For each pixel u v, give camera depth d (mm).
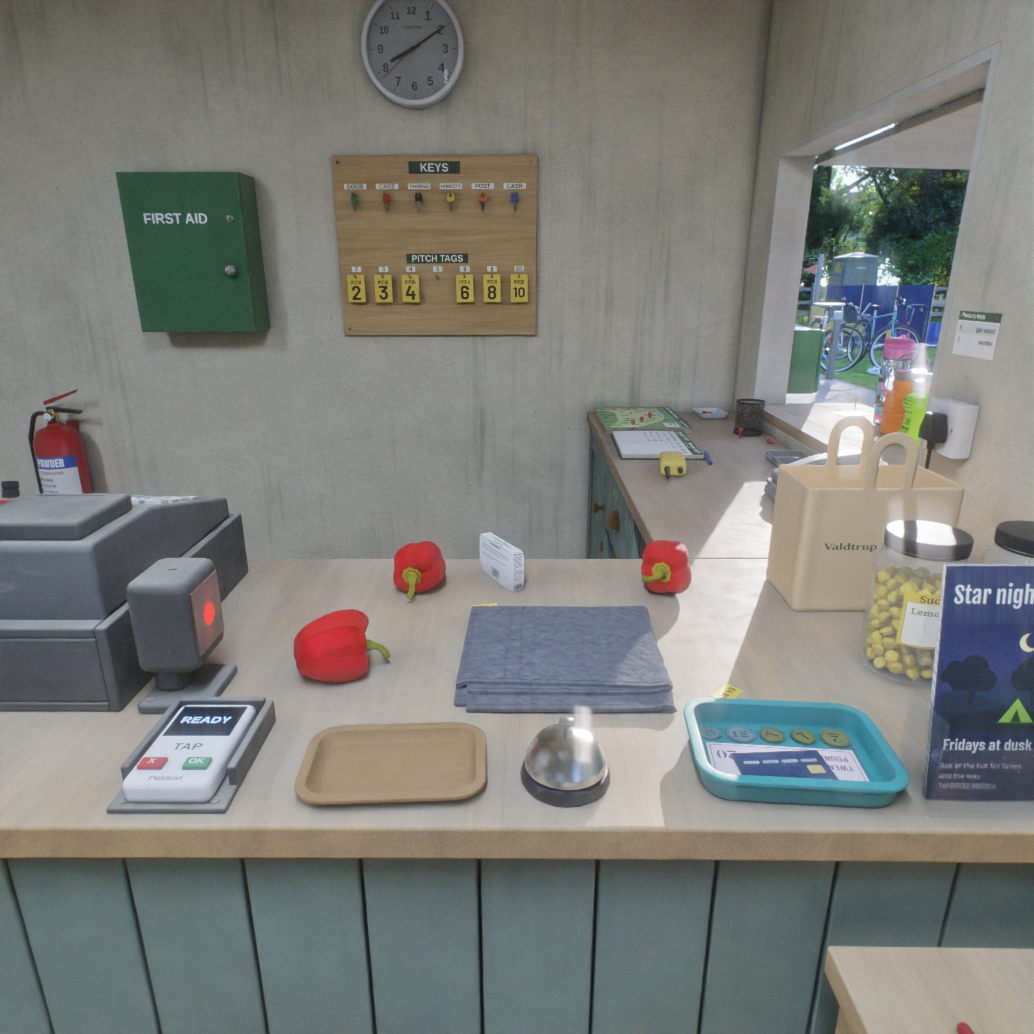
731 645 913
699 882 679
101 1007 738
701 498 1518
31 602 759
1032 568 607
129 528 812
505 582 1080
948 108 1415
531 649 871
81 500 815
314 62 2176
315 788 651
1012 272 1084
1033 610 612
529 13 2130
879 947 640
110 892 690
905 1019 578
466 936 703
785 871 673
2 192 2300
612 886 681
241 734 699
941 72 1268
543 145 2240
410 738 721
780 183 2068
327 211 2307
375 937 705
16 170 2280
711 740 719
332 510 2629
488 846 618
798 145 1909
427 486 2596
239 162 2265
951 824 615
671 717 764
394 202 2280
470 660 847
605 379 2468
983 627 615
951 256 20327
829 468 1063
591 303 2388
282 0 2126
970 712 627
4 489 1034
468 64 2173
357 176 2257
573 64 2170
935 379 1282
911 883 676
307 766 668
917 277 20483
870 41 1523
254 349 2448
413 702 793
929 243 20441
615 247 2332
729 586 1086
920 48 1334
